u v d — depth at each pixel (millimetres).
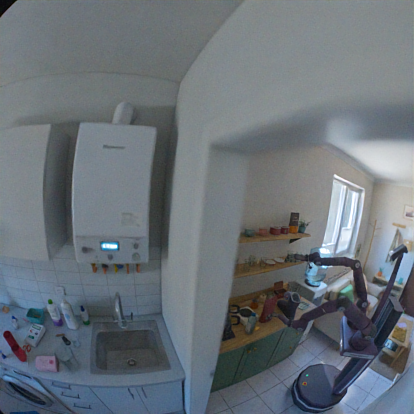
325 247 2468
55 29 223
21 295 680
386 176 2367
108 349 912
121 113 742
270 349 1318
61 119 713
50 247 619
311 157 1722
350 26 98
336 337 1660
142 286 1157
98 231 737
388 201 2651
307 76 183
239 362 1152
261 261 1608
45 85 568
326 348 1697
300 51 193
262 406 983
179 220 763
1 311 476
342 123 187
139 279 1139
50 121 675
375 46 84
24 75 400
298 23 175
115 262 799
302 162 1663
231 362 1103
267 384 1269
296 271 1963
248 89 331
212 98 503
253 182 1425
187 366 659
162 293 1195
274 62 251
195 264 543
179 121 886
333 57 146
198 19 429
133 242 818
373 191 2988
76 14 209
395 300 773
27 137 442
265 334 1153
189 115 720
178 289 777
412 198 2111
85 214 695
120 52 599
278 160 1508
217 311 596
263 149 448
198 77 656
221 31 465
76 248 685
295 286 1892
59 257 850
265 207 1532
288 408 908
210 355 639
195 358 604
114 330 942
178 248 771
